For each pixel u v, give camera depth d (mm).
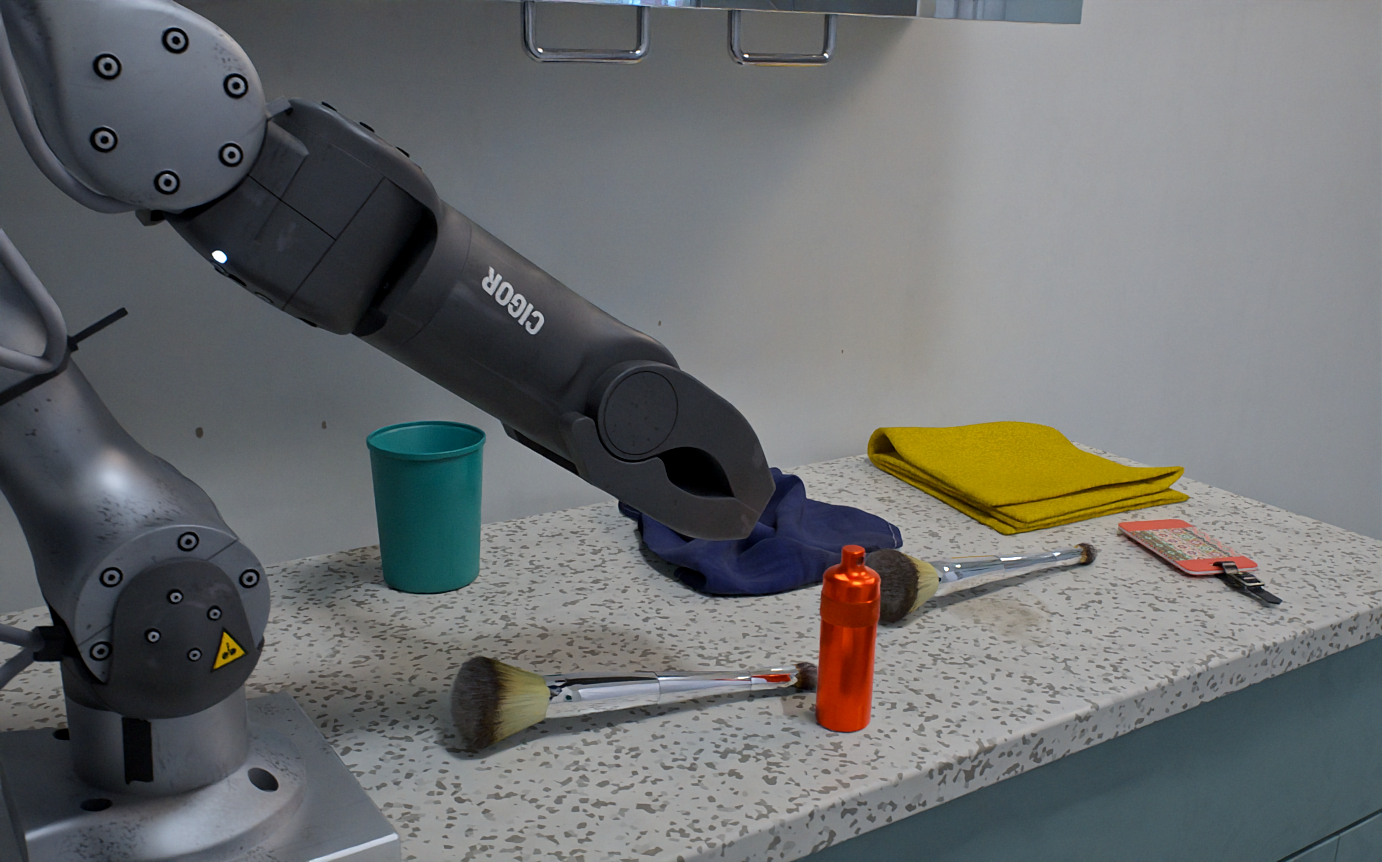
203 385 779
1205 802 756
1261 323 1346
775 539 793
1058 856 689
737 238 962
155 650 437
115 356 748
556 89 854
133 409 761
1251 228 1295
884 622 743
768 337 1002
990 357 1140
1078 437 1233
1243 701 750
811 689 663
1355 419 1493
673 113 906
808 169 981
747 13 917
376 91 790
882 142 1013
